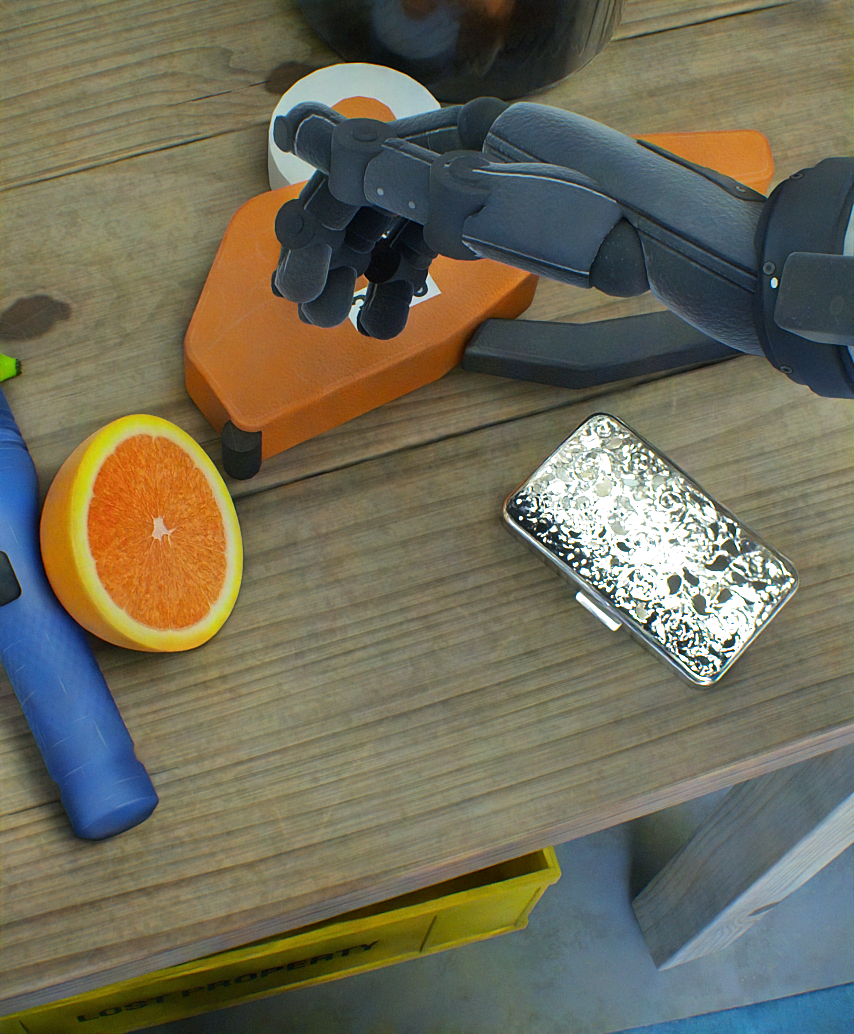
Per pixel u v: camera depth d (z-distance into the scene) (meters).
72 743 0.637
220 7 0.794
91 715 0.641
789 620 0.705
